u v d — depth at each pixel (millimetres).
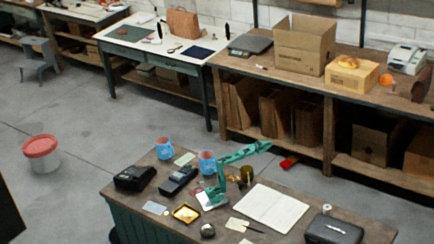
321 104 4206
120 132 5121
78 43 6618
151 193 2901
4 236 801
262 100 4286
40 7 5985
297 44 3816
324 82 3808
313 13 4351
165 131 5047
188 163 3037
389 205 3861
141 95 5711
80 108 5616
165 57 4703
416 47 3800
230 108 4545
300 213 2622
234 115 4559
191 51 4692
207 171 2966
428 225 3653
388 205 3862
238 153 2713
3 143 5190
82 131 5216
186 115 5253
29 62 6205
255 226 2596
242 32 4933
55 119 5477
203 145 4777
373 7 3986
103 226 4012
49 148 4551
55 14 5913
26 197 4420
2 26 7551
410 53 3734
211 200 2756
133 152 4807
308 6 4346
